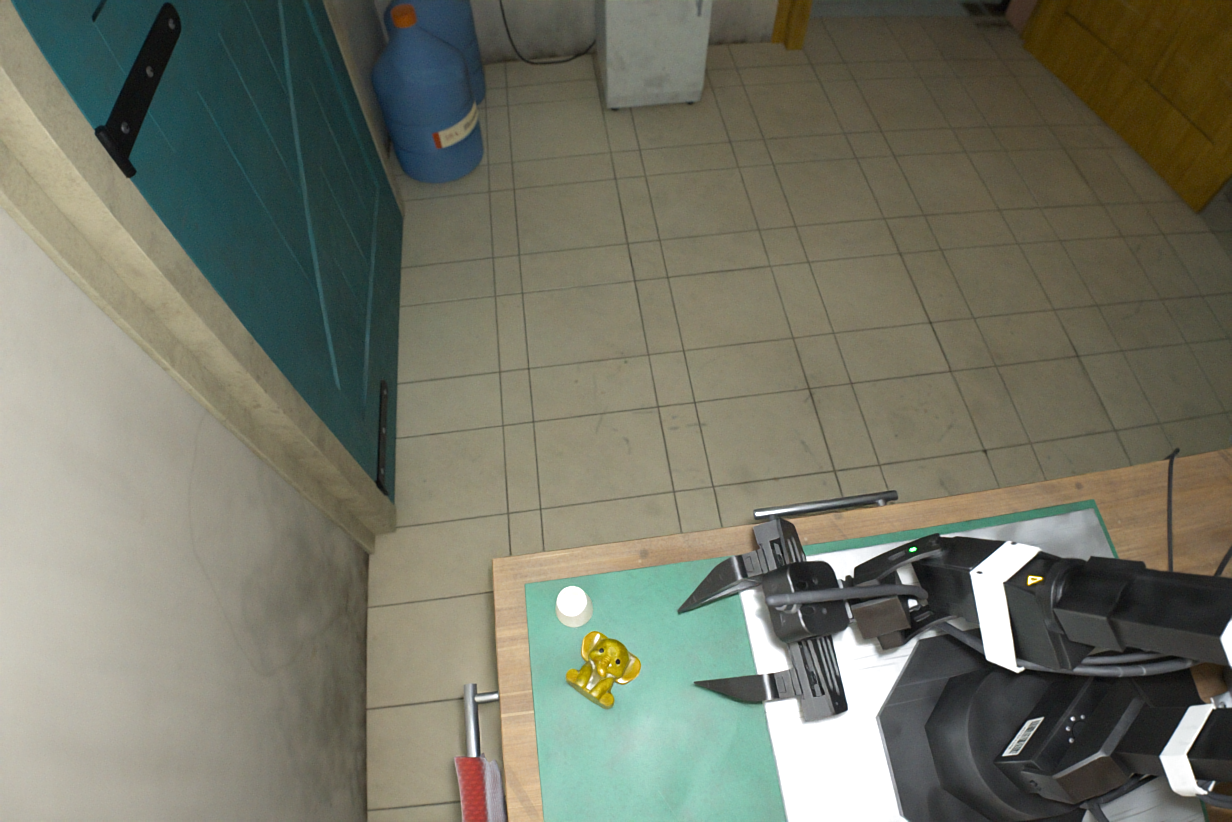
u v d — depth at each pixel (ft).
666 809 1.827
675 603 2.104
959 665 1.951
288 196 3.796
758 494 5.229
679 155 7.054
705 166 6.974
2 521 1.720
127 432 2.380
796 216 6.635
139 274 2.364
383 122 6.942
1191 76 6.210
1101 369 5.789
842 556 2.146
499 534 5.074
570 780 1.864
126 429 2.376
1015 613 1.301
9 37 1.572
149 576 2.399
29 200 1.879
